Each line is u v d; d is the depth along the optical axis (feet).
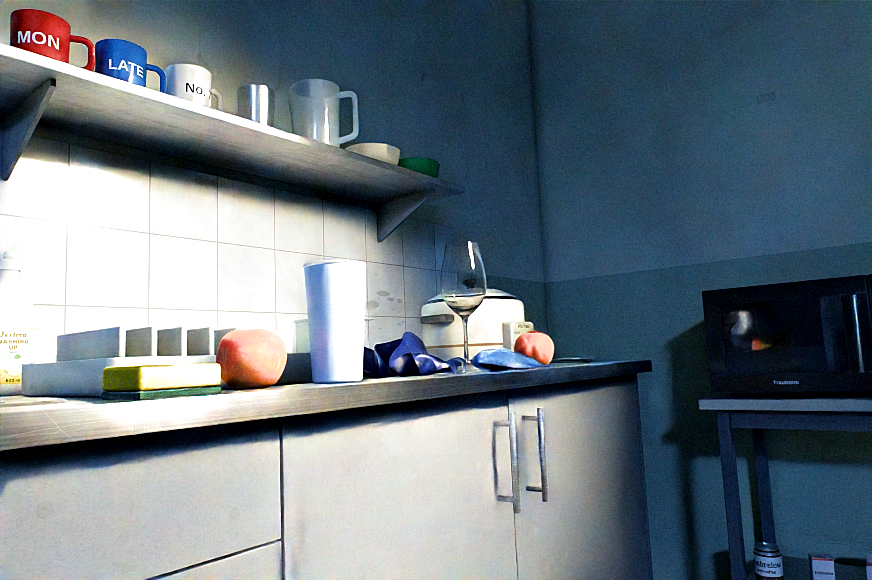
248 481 2.308
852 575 5.513
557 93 8.213
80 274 3.700
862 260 5.984
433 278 6.307
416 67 6.489
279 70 5.065
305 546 2.474
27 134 3.231
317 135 5.313
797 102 6.421
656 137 7.338
